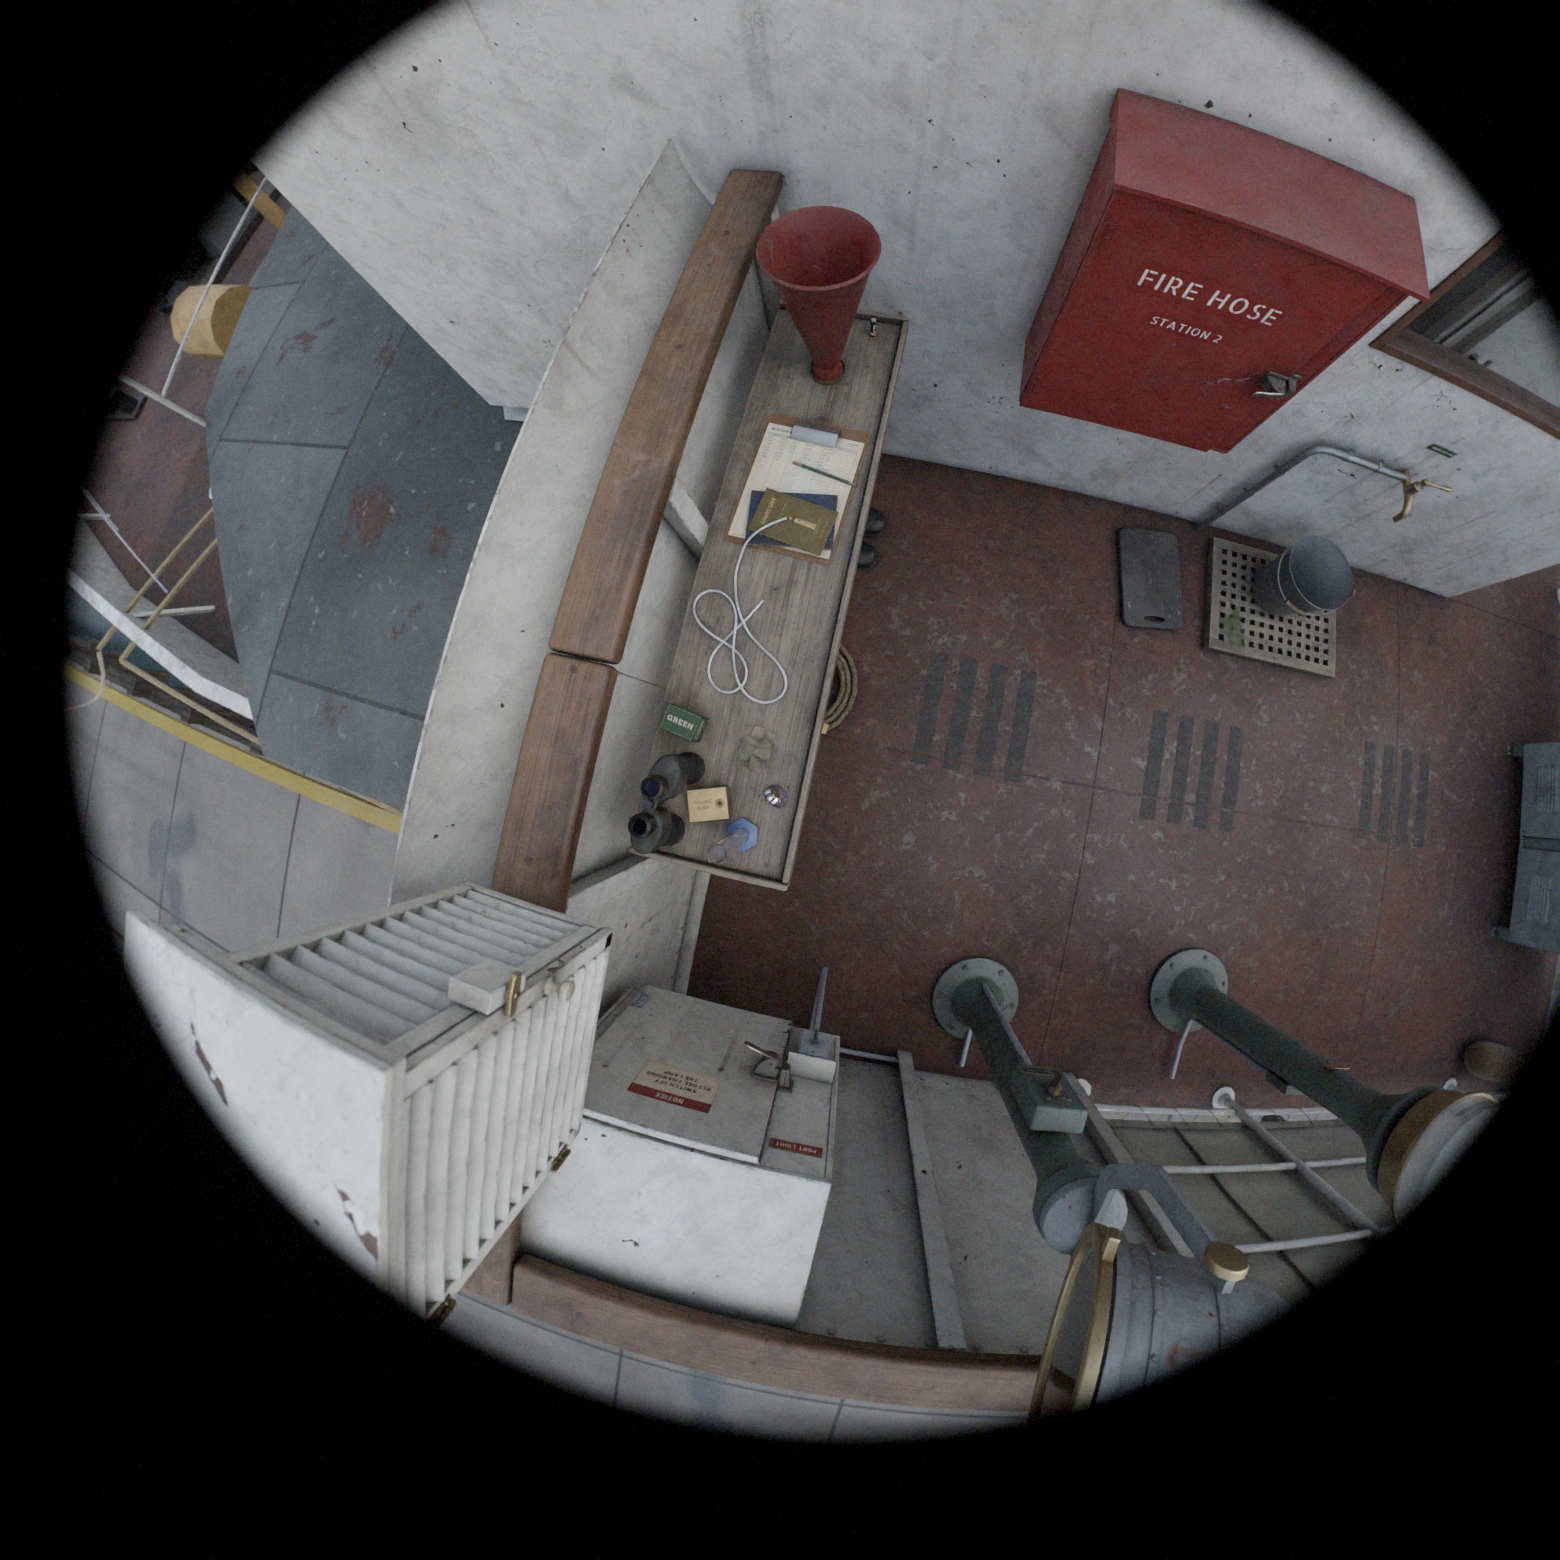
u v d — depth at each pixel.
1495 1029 1.600
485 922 0.595
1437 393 1.032
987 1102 1.534
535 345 1.693
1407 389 1.063
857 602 1.961
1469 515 1.399
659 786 0.843
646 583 1.015
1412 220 0.649
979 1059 1.684
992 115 0.784
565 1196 0.703
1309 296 0.757
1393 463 1.328
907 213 1.034
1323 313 0.778
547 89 0.804
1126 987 1.715
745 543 1.081
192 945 0.289
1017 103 0.752
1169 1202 0.572
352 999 0.360
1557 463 1.034
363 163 0.944
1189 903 1.760
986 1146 1.306
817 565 1.087
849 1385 0.587
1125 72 0.649
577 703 0.784
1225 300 0.830
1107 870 1.788
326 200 1.044
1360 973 1.686
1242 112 0.647
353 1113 0.246
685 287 0.914
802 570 1.086
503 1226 0.429
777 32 0.690
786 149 0.923
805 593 1.078
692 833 1.001
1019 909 1.772
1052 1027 1.698
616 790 1.052
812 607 1.073
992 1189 1.129
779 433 1.135
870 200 1.017
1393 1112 0.765
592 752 0.783
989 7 0.602
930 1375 0.589
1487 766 1.808
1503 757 1.812
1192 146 0.669
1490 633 1.910
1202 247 0.746
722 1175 0.714
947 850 1.811
